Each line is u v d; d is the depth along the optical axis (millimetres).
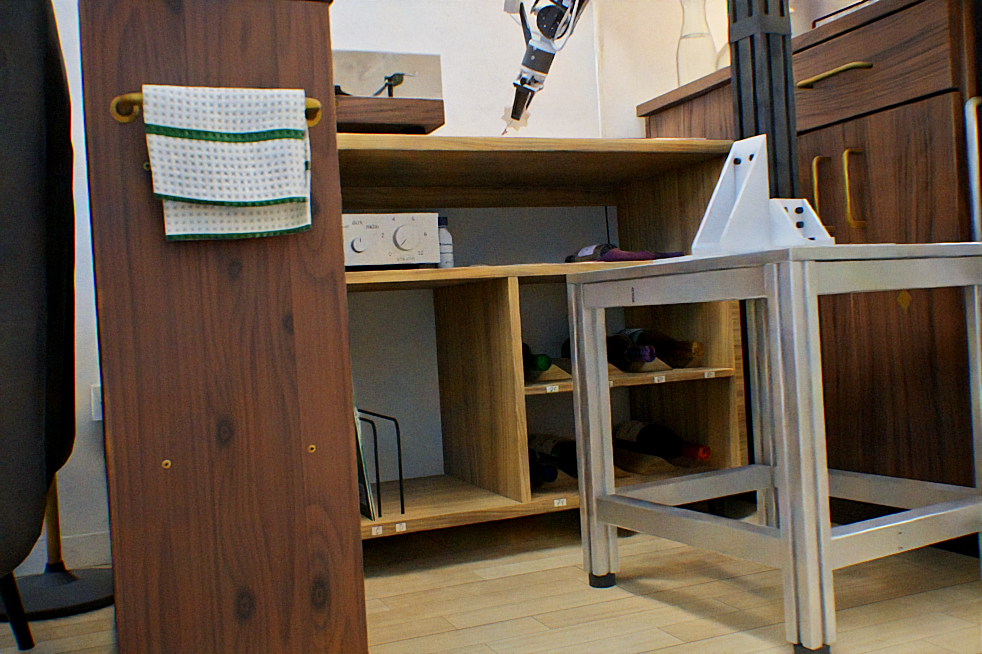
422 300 2018
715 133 1987
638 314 2143
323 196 849
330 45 853
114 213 784
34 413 762
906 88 1494
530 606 1377
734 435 1845
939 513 1201
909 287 1181
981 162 1423
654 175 2050
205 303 810
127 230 787
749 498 2000
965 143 1424
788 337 1088
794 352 1082
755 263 1126
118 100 783
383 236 1608
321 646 843
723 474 1566
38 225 767
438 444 2027
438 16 2065
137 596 786
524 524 1920
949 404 1454
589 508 1447
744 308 1933
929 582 1377
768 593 1371
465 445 1899
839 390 1668
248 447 821
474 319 1814
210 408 810
